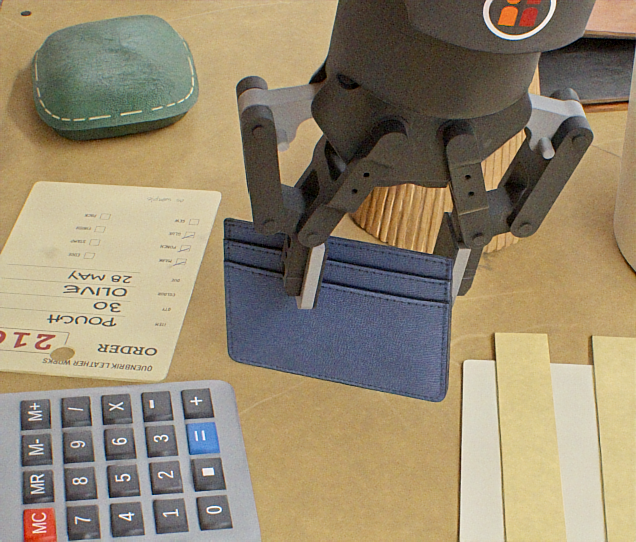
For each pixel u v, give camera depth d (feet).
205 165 2.654
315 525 1.997
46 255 2.425
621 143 2.764
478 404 2.188
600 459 2.109
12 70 2.898
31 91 2.837
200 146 2.701
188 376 2.217
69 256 2.425
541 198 1.991
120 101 2.661
